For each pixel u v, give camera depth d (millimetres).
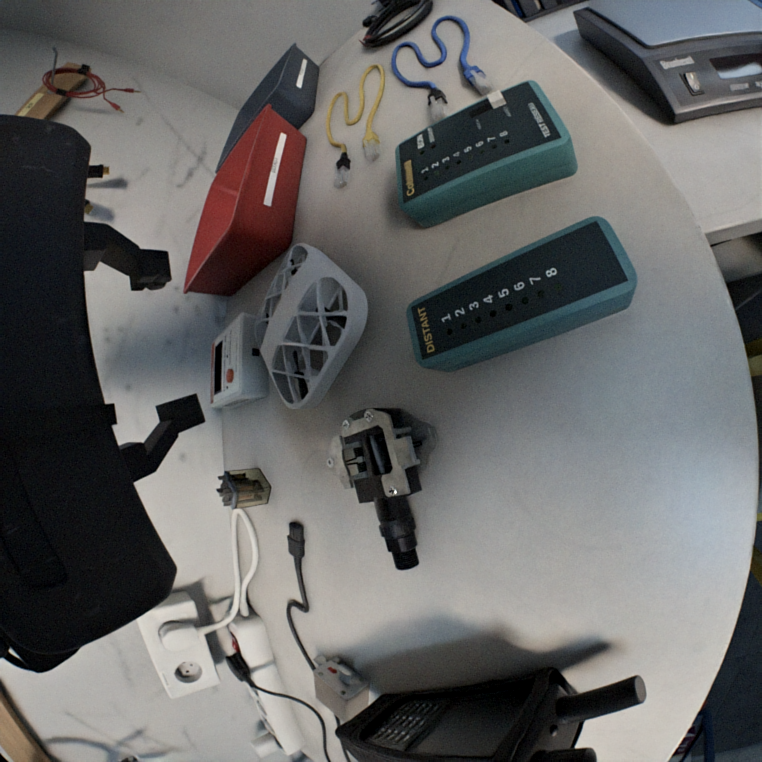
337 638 184
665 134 138
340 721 167
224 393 284
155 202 329
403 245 187
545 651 92
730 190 106
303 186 299
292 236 288
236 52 327
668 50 87
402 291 183
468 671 113
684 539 68
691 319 81
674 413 83
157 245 331
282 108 307
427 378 164
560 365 119
